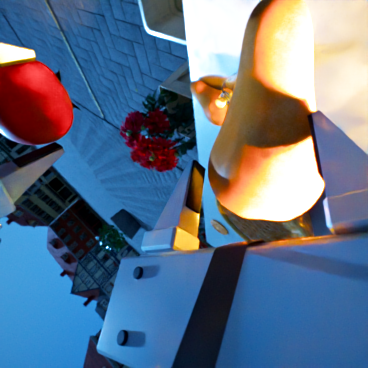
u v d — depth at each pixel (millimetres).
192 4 380
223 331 62
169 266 103
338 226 72
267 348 62
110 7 1320
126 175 4144
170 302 93
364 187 73
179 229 124
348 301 56
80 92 2739
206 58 444
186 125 854
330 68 308
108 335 107
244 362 64
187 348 64
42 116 141
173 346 82
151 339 90
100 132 3356
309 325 59
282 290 67
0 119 136
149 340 90
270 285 70
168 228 125
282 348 60
